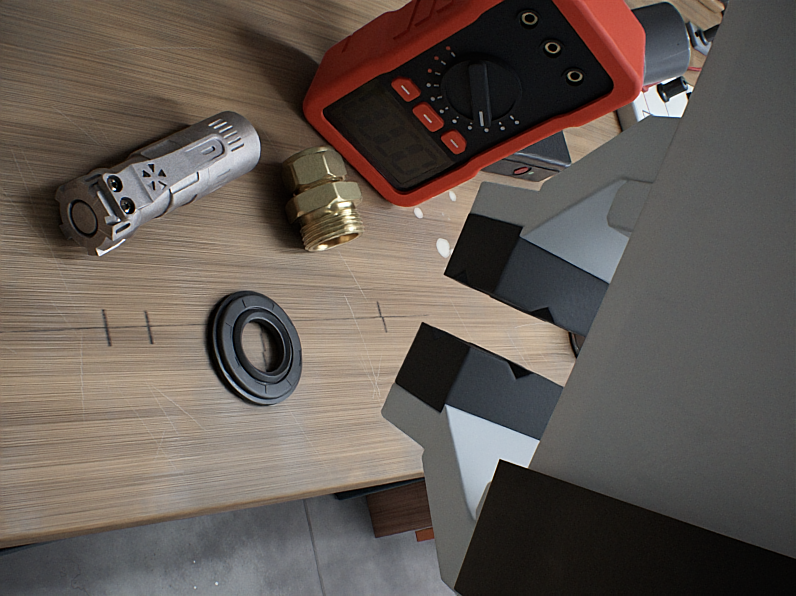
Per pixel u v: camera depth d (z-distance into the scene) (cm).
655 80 61.4
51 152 32.4
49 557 121.8
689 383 7.9
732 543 6.0
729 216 8.1
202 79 39.1
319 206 38.8
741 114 8.4
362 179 45.3
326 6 47.4
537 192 12.4
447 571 10.9
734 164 8.3
